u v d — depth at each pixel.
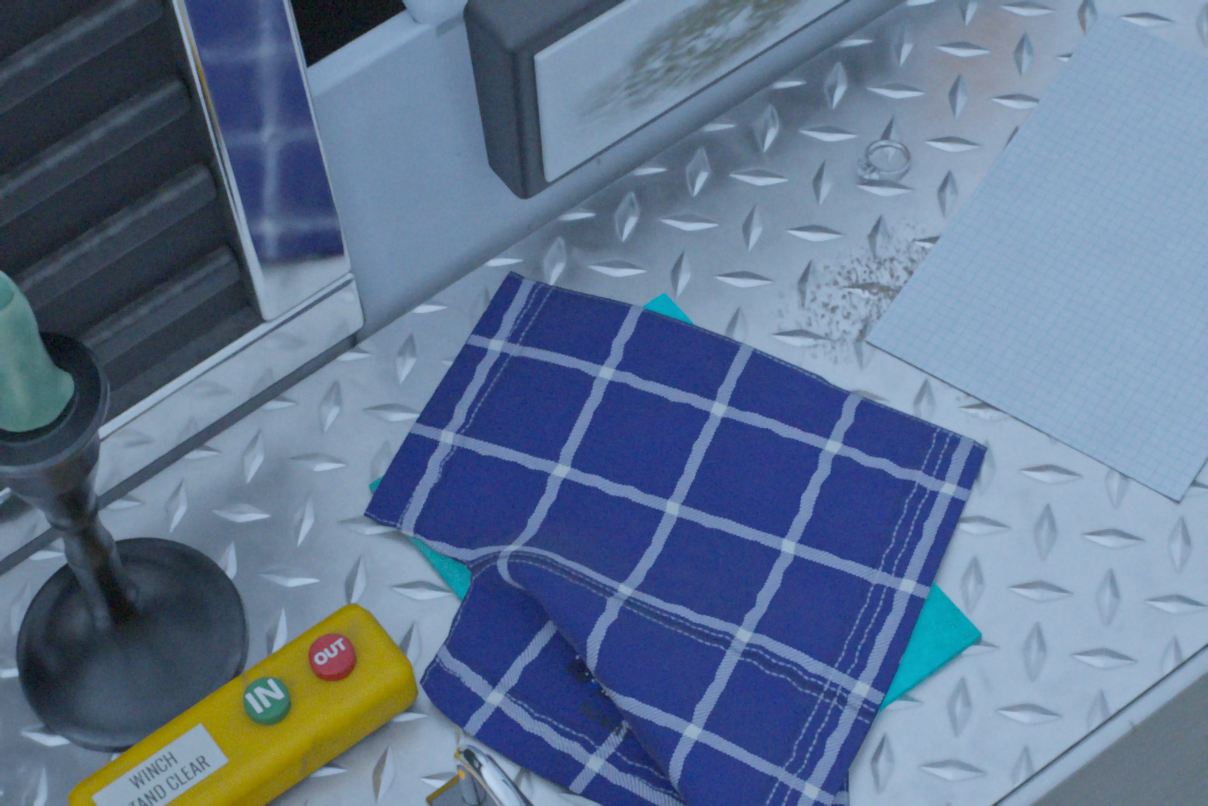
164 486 1.175
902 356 1.188
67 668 1.117
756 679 1.096
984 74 1.263
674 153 1.249
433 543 1.147
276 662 1.097
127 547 1.153
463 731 1.112
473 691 1.115
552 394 1.180
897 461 1.160
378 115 1.129
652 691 1.086
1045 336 1.190
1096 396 1.175
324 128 1.113
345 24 1.516
